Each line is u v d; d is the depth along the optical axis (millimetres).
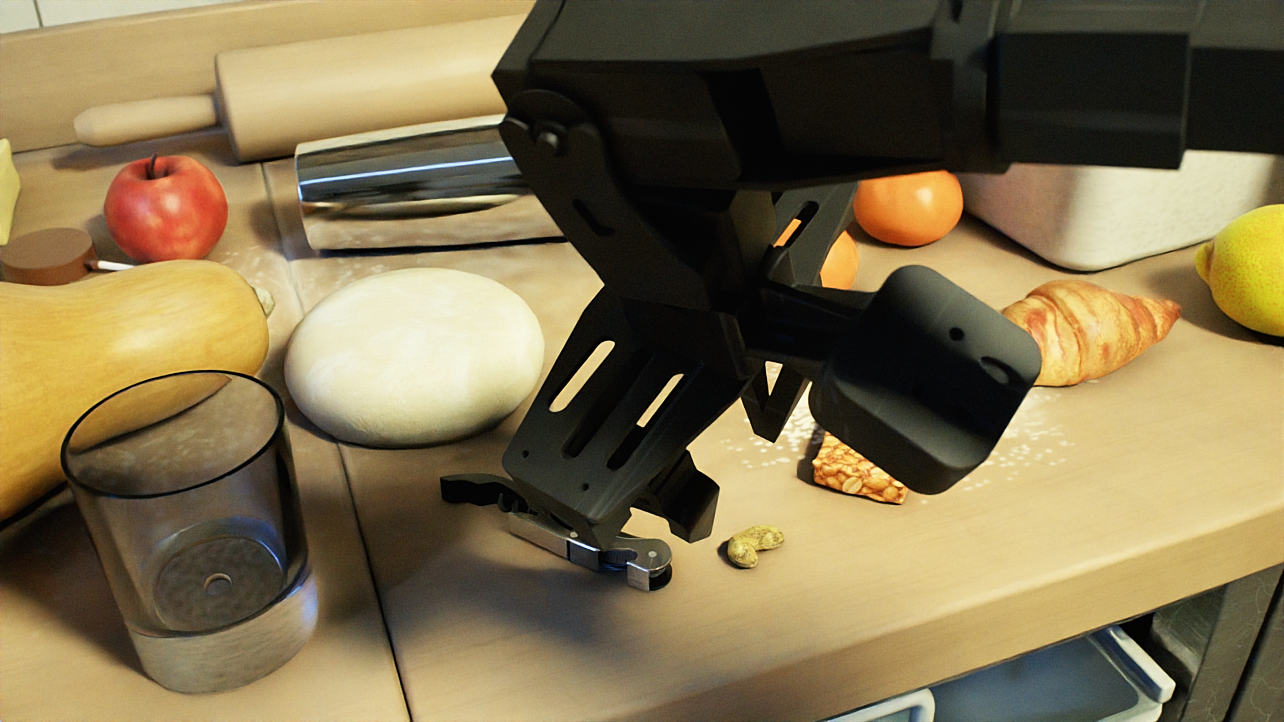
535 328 614
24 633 474
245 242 765
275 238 769
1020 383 304
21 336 491
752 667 454
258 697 445
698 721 456
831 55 244
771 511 530
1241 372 620
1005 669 779
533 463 353
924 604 481
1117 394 605
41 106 886
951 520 524
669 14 262
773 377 622
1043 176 695
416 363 565
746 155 276
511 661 458
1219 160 693
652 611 479
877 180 728
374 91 854
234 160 879
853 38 236
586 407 361
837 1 245
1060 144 226
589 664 456
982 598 484
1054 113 223
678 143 272
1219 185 707
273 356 648
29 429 487
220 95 835
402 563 506
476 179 706
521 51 278
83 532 526
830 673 471
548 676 451
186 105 839
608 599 485
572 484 345
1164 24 211
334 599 488
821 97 254
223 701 444
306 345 584
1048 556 504
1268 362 628
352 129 864
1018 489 542
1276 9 221
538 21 284
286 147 857
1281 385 609
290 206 810
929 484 306
